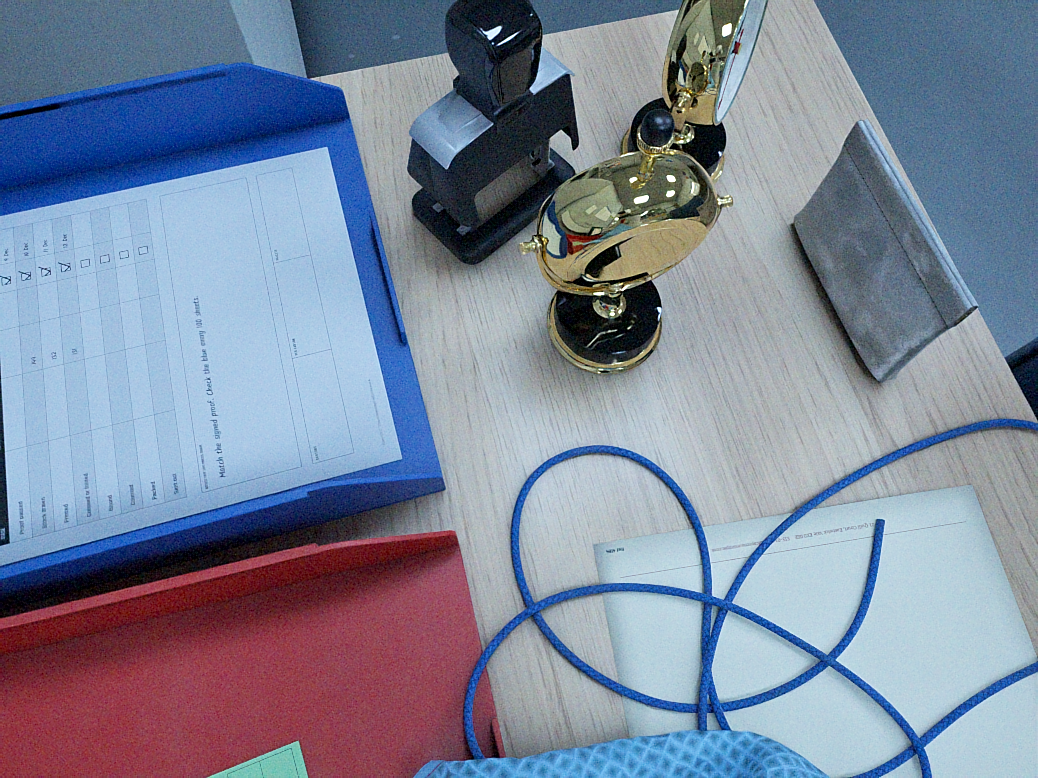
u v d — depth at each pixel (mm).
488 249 461
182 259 456
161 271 453
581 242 337
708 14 369
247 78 447
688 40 375
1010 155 1424
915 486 423
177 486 407
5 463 409
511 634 389
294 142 490
